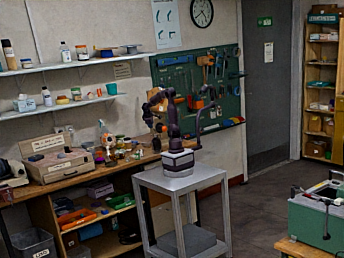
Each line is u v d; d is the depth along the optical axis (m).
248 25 4.948
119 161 3.568
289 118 5.983
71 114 3.748
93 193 3.860
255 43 5.109
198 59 4.418
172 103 3.192
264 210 4.788
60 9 3.422
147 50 4.055
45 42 3.422
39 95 3.516
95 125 3.932
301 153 6.228
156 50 4.120
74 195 4.006
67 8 3.456
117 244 3.917
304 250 2.583
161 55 4.150
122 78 3.970
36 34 3.345
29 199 3.073
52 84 3.560
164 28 4.101
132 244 3.904
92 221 3.491
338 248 2.464
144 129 4.303
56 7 3.398
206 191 5.148
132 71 4.014
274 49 5.359
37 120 3.567
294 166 5.986
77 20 3.537
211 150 5.016
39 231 3.505
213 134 4.960
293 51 5.565
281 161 6.161
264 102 5.534
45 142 3.358
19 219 3.722
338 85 5.388
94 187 3.876
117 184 4.114
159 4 3.990
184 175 3.414
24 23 3.279
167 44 4.177
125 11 3.792
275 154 6.016
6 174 3.182
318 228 2.513
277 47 5.384
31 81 3.441
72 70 3.636
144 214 3.965
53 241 3.349
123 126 4.132
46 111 3.383
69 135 3.794
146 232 3.768
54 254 3.388
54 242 3.467
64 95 3.536
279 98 5.709
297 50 5.518
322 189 2.722
